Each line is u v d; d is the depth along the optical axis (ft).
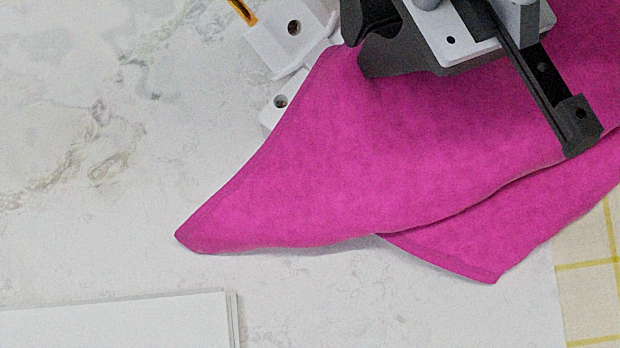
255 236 1.738
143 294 1.730
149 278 1.780
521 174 1.746
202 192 1.827
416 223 1.717
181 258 1.790
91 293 1.775
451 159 1.735
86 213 1.823
